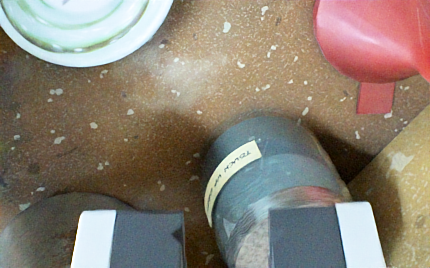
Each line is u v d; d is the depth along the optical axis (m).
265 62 0.589
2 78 0.561
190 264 0.651
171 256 0.135
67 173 0.599
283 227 0.140
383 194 0.612
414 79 0.615
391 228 0.591
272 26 0.578
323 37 0.577
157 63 0.575
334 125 0.620
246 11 0.570
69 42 0.542
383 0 0.546
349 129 0.624
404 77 0.588
